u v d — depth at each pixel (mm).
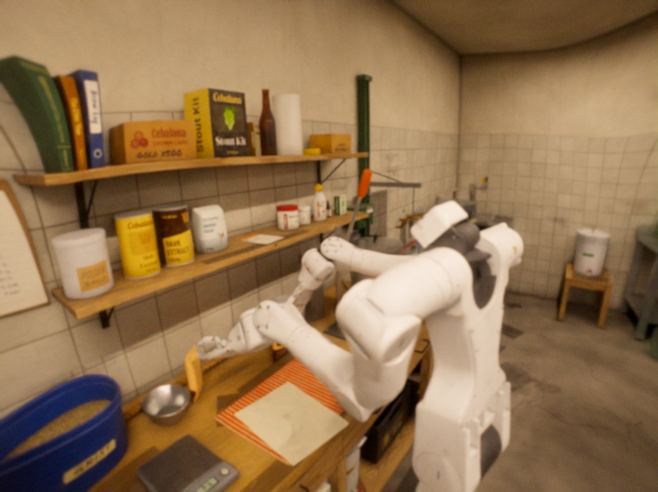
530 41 2849
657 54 2761
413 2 2186
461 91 3693
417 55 2643
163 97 1045
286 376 1190
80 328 904
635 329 2886
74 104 680
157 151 869
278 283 1613
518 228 3691
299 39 1524
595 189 3126
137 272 900
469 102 3675
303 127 1623
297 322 827
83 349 914
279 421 983
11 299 765
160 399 1023
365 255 1087
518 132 3462
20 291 773
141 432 907
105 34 860
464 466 617
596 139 3014
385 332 476
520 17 2328
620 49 2827
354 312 509
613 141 2942
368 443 1602
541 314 3325
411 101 2639
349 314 514
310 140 1604
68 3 813
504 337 2967
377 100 2192
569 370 2385
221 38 1183
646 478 1688
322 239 1857
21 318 791
